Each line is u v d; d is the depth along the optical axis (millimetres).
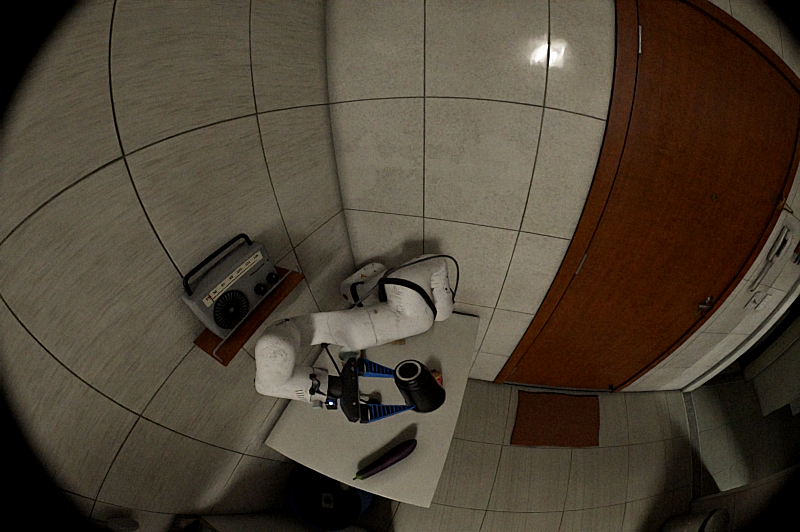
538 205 658
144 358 231
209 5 145
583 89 418
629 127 430
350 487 769
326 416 633
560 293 817
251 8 226
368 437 585
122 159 168
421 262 493
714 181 384
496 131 563
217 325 343
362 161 721
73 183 95
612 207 582
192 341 346
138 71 120
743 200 348
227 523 211
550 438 1037
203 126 295
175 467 202
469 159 633
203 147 312
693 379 944
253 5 224
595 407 1150
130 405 170
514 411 1232
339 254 897
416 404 435
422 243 865
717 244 479
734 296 531
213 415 366
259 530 262
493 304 961
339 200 823
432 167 678
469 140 599
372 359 833
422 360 834
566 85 427
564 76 414
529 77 445
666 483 487
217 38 214
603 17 263
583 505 604
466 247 824
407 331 431
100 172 136
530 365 1195
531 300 892
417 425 627
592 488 685
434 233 824
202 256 368
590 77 390
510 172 623
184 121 252
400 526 641
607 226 622
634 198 539
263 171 479
